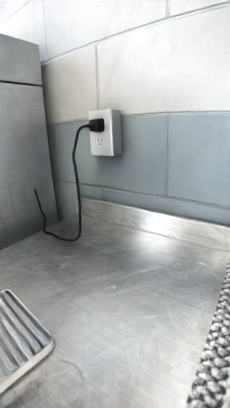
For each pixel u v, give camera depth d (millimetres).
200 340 255
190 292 342
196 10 342
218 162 420
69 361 236
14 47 485
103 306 323
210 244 469
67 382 212
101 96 525
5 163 538
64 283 377
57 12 510
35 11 549
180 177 480
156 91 442
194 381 206
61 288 364
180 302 323
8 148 537
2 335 250
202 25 347
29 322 272
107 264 431
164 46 398
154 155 499
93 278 390
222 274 379
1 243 567
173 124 447
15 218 595
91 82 527
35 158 618
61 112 622
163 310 310
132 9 404
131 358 239
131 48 438
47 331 258
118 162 564
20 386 206
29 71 537
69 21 499
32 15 561
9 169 552
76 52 521
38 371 223
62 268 420
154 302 327
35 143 607
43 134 624
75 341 263
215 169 428
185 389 200
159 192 524
